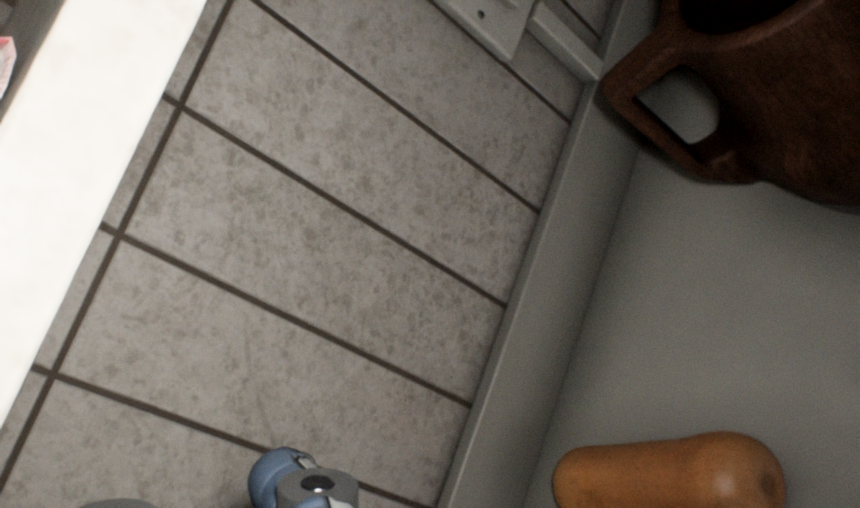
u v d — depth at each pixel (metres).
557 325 0.539
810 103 0.354
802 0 0.317
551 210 0.532
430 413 0.494
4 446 0.348
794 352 0.429
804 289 0.440
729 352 0.459
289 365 0.432
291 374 0.433
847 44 0.327
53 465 0.361
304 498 0.158
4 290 0.123
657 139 0.414
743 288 0.470
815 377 0.415
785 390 0.424
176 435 0.396
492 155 0.515
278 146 0.422
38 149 0.125
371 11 0.454
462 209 0.502
